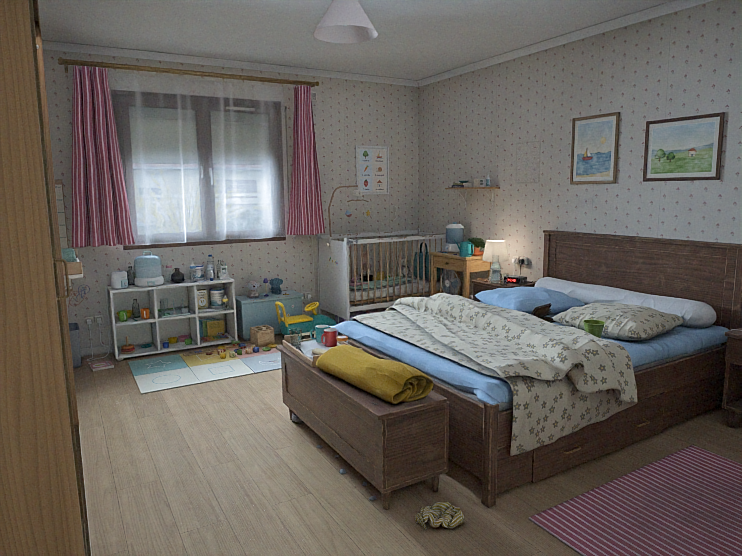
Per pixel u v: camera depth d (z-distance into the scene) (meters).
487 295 3.818
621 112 3.741
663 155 3.498
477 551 1.980
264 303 4.888
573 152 4.104
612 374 2.415
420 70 5.220
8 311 0.720
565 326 2.983
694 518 2.144
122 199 4.235
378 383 2.283
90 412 3.291
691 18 3.270
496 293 3.776
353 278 5.203
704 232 3.323
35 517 0.767
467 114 5.132
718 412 3.172
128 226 4.301
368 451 2.286
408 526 2.136
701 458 2.620
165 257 4.681
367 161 5.556
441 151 5.527
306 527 2.137
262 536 2.083
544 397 2.321
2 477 0.740
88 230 4.204
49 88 4.089
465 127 5.174
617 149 3.783
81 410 3.322
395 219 5.830
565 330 2.899
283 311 4.645
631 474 2.485
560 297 3.624
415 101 5.767
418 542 2.037
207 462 2.666
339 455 2.710
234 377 3.901
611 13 3.554
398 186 5.796
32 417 0.750
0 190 0.698
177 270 4.552
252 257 5.077
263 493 2.385
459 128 5.251
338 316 5.316
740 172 3.113
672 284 3.489
